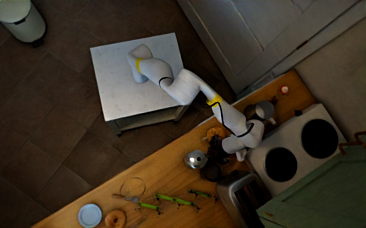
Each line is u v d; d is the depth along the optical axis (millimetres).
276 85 1541
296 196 841
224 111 1058
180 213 1378
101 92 1619
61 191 2184
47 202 2160
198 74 2455
